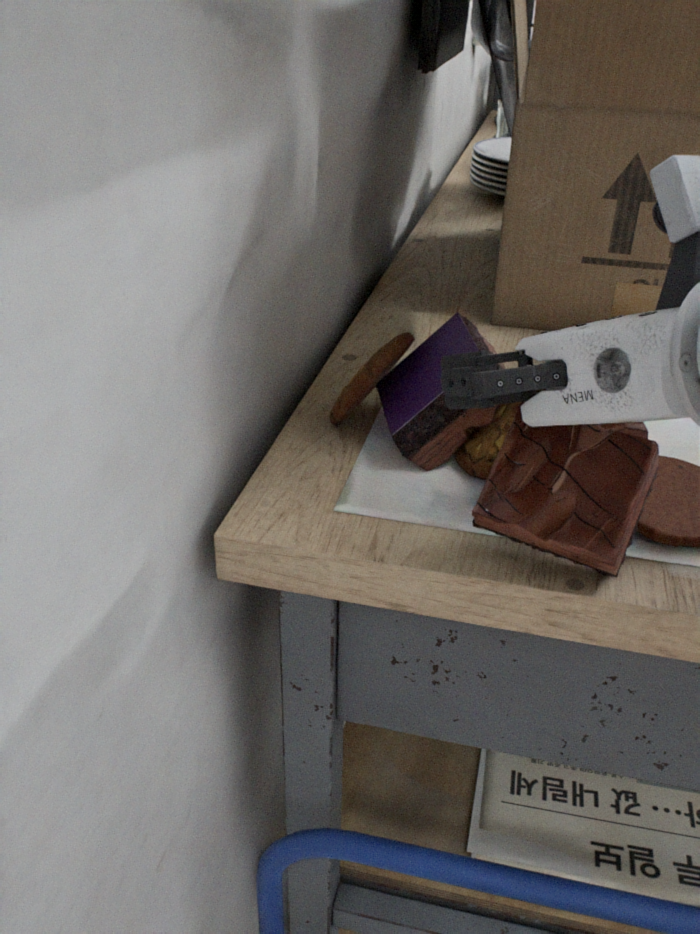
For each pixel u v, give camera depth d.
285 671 0.606
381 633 0.576
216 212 0.487
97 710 0.428
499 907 0.757
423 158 1.201
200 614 0.559
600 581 0.485
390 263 1.062
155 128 0.399
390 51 0.884
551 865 0.783
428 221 1.139
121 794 0.472
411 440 0.569
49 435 0.348
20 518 0.335
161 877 0.556
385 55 0.863
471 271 0.961
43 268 0.326
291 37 0.570
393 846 0.549
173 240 0.437
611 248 0.758
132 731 0.475
